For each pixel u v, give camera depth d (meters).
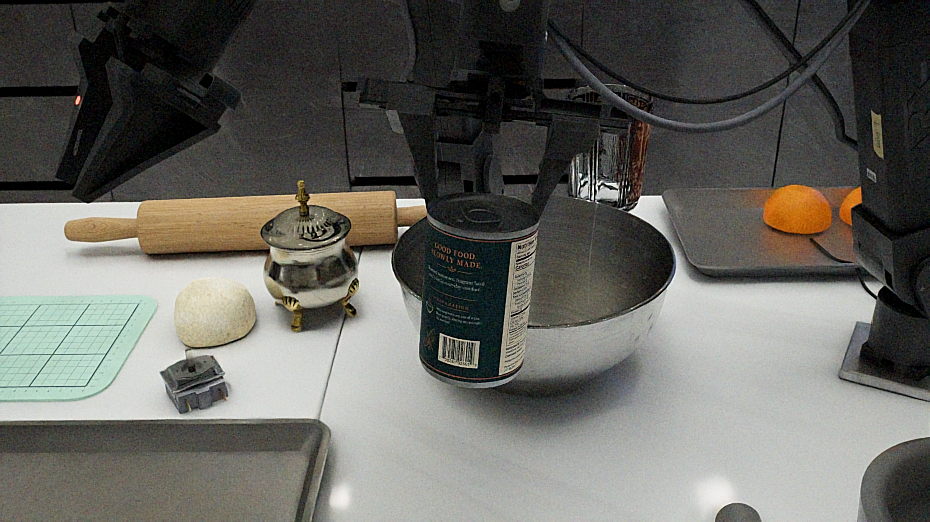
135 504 0.663
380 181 2.363
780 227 1.029
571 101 0.571
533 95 0.571
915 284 0.708
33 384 0.795
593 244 0.865
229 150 2.291
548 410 0.753
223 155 2.297
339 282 0.852
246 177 2.325
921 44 0.627
